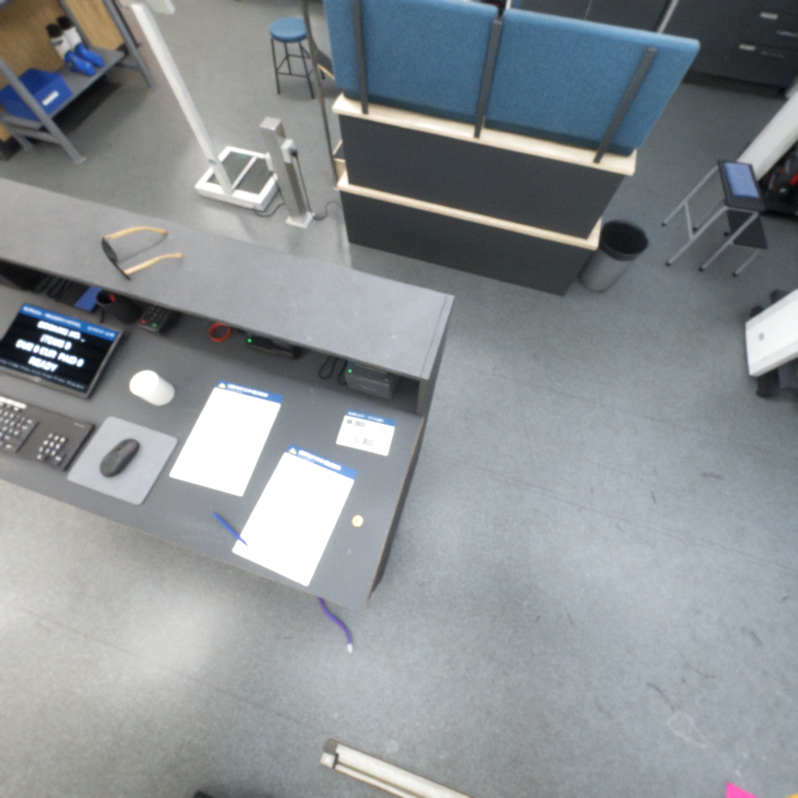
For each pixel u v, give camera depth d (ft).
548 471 6.078
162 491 3.085
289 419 3.361
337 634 5.109
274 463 3.196
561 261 6.779
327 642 5.070
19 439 3.182
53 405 3.379
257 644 5.047
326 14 4.653
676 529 5.742
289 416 3.373
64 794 4.408
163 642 5.039
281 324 2.843
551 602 5.309
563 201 5.851
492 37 4.310
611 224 6.952
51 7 8.959
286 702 4.797
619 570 5.493
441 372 6.790
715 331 7.256
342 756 4.564
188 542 2.929
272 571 2.855
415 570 5.449
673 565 5.533
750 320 7.158
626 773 4.567
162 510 3.024
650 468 6.126
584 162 5.221
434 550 5.564
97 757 4.548
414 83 5.032
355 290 2.987
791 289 7.714
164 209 8.362
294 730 4.683
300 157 9.162
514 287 7.618
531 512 5.810
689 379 6.814
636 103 4.497
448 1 4.237
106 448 3.212
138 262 3.068
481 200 6.272
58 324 3.566
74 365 3.449
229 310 2.888
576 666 5.004
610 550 5.604
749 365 6.863
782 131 7.793
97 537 5.562
